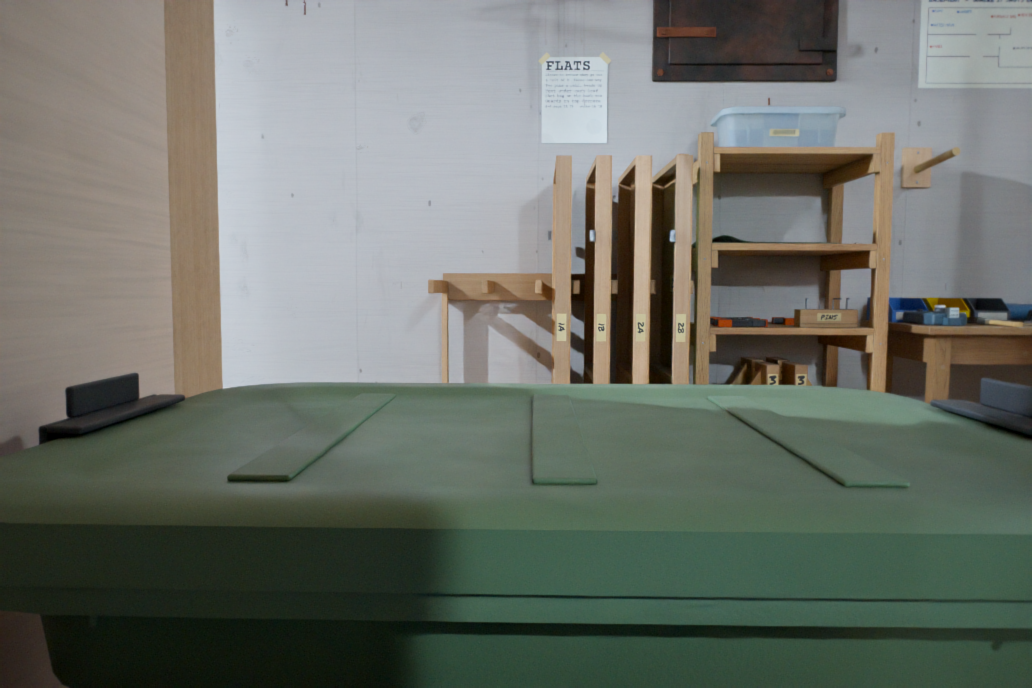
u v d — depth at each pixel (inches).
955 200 103.92
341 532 9.48
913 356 93.26
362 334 107.38
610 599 9.64
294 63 104.81
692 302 105.87
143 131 22.00
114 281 20.52
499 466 12.66
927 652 10.59
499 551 9.45
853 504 9.97
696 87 103.68
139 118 21.77
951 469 12.53
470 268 106.30
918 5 102.13
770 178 104.34
